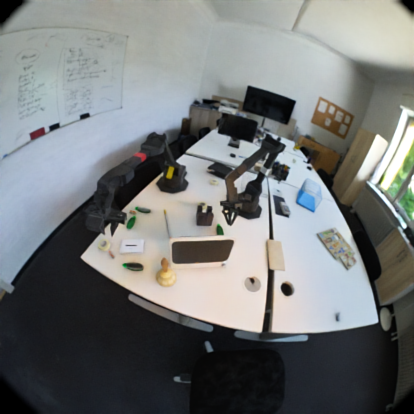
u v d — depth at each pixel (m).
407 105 0.907
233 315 0.473
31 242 0.823
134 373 0.532
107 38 0.745
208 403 0.274
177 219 0.791
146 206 0.818
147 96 1.947
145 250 0.617
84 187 1.490
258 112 3.252
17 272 0.599
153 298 0.471
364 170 2.314
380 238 1.648
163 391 0.473
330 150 3.150
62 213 1.228
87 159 1.407
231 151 1.625
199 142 1.675
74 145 1.155
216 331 0.921
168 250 0.643
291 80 2.778
